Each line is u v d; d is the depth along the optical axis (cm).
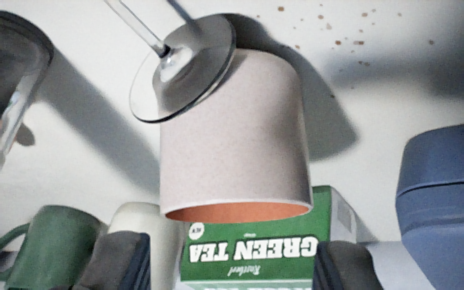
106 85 31.8
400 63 25.6
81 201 50.3
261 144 22.0
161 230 46.1
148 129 35.7
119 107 33.8
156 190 44.8
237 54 23.2
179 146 22.9
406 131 30.6
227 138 21.9
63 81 32.2
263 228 39.2
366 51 25.3
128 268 10.7
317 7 23.3
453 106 27.8
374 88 27.7
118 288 10.0
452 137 28.5
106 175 43.8
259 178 21.4
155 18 25.8
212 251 40.9
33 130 38.8
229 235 40.8
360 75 26.9
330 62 26.4
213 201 21.2
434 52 24.6
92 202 50.0
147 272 11.9
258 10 24.1
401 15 22.9
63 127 37.5
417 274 44.5
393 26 23.6
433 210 26.6
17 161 44.4
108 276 10.2
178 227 47.7
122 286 10.1
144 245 11.7
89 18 26.6
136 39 27.4
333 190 38.4
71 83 32.2
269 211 28.0
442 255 27.8
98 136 37.8
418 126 30.0
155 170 41.3
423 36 23.8
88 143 39.1
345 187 38.3
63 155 41.7
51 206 52.0
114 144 38.5
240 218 28.5
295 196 22.1
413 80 26.6
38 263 48.1
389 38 24.2
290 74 24.3
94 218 53.3
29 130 38.9
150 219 46.2
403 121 29.8
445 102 27.7
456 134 28.5
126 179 43.8
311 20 24.1
